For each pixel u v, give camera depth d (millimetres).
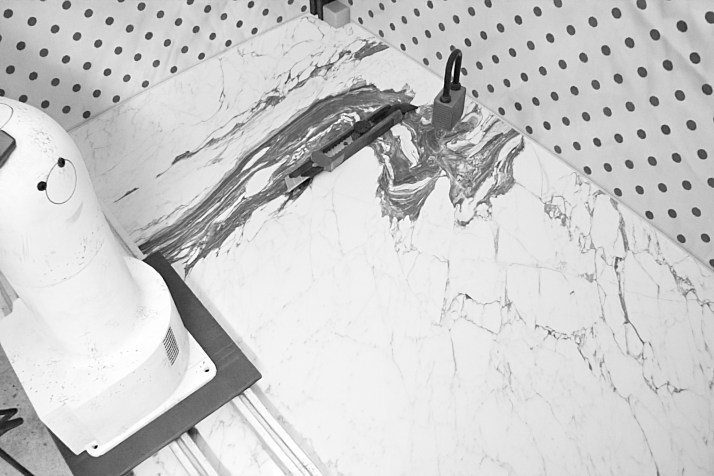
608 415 545
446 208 696
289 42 891
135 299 478
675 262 648
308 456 509
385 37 876
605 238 669
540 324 605
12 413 500
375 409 555
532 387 565
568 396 558
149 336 485
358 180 723
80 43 716
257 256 659
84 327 438
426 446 533
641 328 600
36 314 427
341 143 744
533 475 514
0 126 329
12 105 345
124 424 501
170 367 509
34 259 371
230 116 794
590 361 579
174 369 517
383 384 570
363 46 882
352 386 569
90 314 432
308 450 532
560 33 637
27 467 1239
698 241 633
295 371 578
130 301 468
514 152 749
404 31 837
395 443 535
